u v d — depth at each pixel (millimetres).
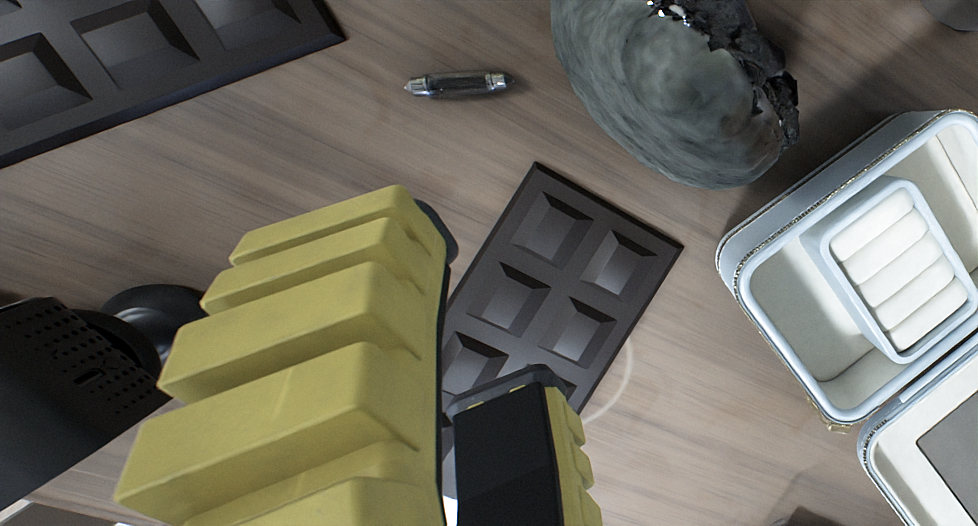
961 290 235
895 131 230
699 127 115
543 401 129
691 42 110
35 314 147
